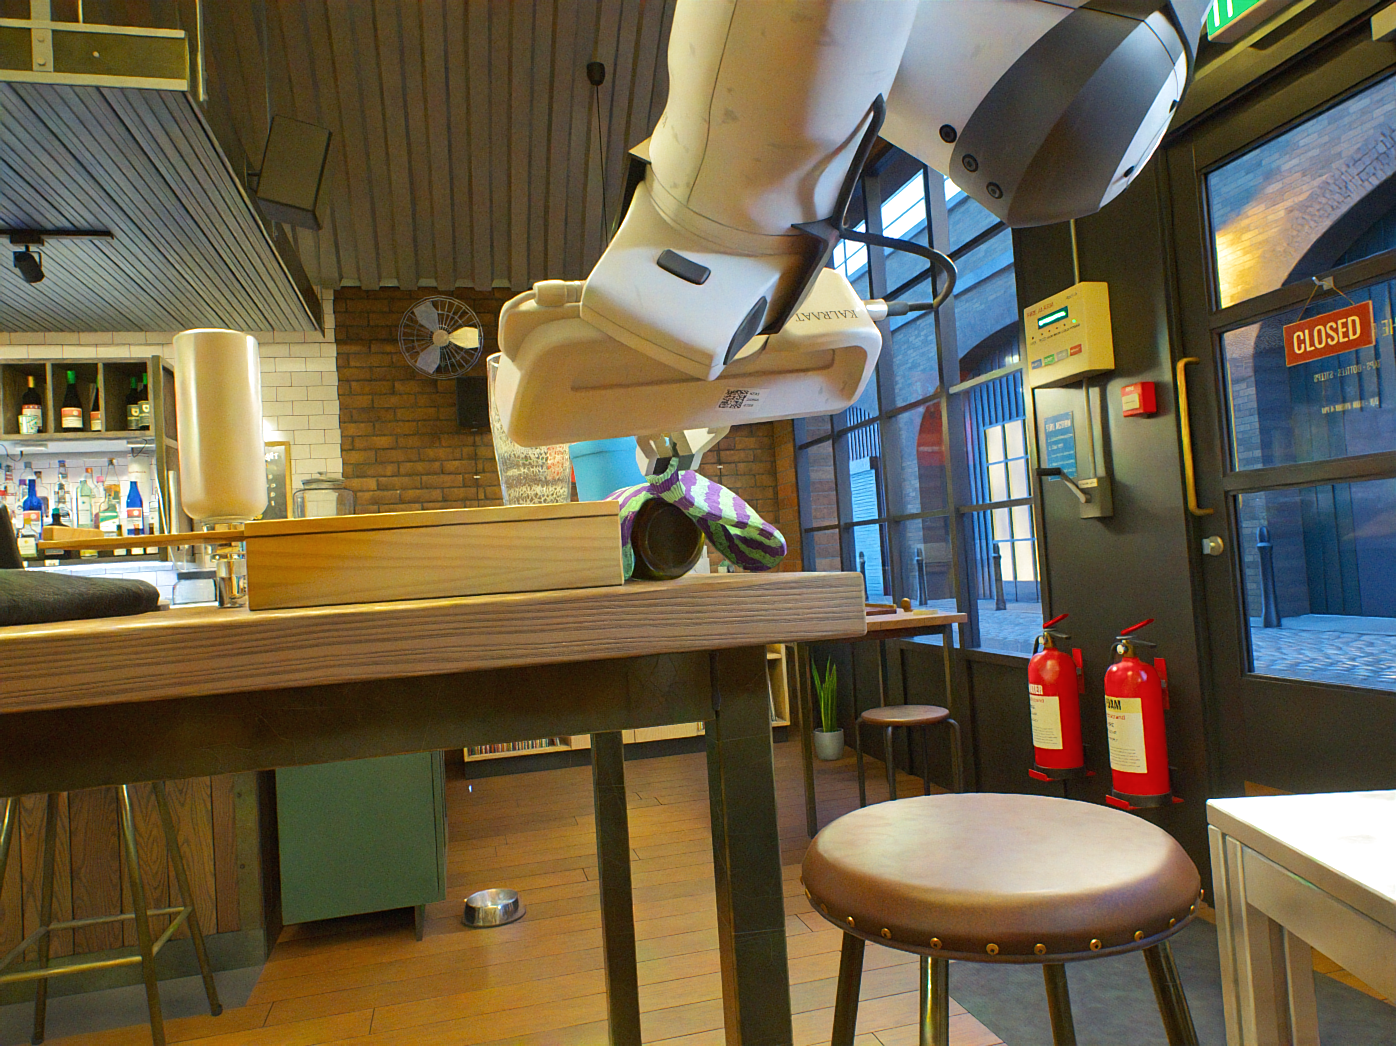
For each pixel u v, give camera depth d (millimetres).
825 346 477
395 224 4995
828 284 497
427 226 5073
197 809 2555
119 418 4590
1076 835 804
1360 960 486
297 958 2600
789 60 329
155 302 3992
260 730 436
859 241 398
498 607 426
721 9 328
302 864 2601
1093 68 349
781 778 4322
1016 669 3393
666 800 4060
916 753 4180
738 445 5655
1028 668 3018
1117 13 351
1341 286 2106
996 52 364
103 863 2493
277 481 5007
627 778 4529
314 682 406
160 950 2511
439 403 5242
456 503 5234
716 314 379
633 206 397
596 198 5143
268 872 2690
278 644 403
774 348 477
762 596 457
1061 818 856
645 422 493
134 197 2930
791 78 333
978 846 790
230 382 601
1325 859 514
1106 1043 1883
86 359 4388
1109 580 2873
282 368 5052
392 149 4729
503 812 4041
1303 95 2172
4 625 518
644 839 3507
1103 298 2799
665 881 3029
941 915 691
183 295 3921
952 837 818
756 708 495
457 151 4837
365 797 2650
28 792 412
